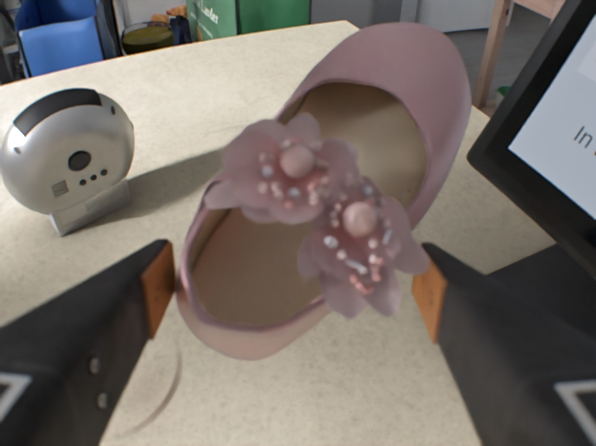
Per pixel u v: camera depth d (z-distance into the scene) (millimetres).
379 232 113
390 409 261
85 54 657
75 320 82
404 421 255
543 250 341
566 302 303
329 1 2162
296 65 598
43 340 74
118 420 252
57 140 305
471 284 101
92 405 76
